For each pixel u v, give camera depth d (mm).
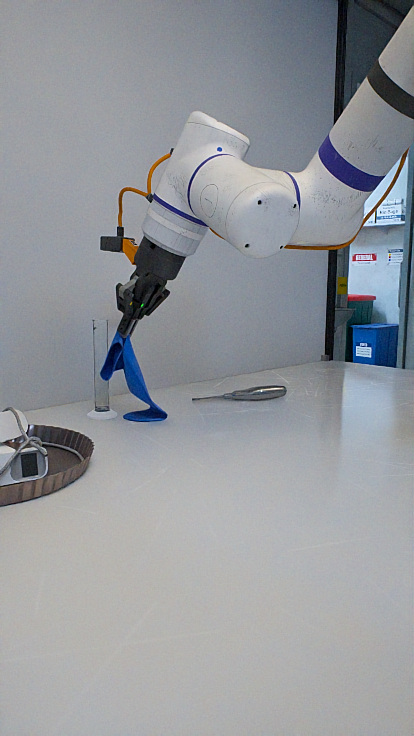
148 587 450
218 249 1360
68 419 985
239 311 1439
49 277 1049
